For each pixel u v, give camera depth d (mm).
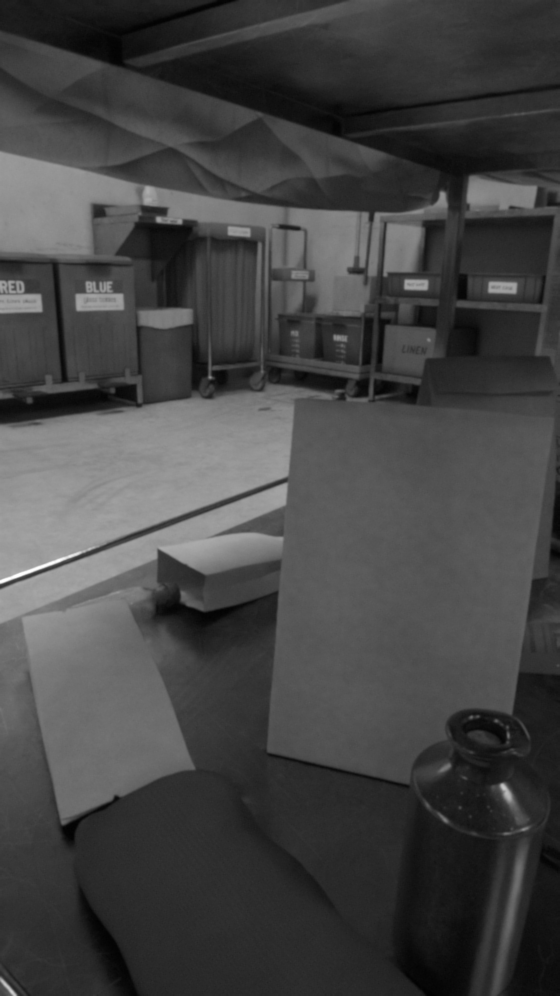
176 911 335
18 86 612
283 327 3830
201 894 343
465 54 689
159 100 745
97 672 543
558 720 568
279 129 928
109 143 708
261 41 667
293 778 496
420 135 1088
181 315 3270
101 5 583
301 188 989
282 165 940
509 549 445
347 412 465
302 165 981
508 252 3164
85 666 549
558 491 1196
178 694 592
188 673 624
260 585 772
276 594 784
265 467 2237
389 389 3828
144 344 3166
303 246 4051
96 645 576
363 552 474
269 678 619
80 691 524
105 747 484
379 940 374
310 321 3671
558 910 393
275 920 332
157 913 336
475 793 314
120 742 490
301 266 4098
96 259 2832
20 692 589
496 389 765
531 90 811
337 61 724
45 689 524
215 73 770
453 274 1357
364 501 470
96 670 545
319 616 491
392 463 461
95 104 686
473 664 462
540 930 381
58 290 2778
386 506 466
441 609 464
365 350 3512
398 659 478
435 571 461
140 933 331
